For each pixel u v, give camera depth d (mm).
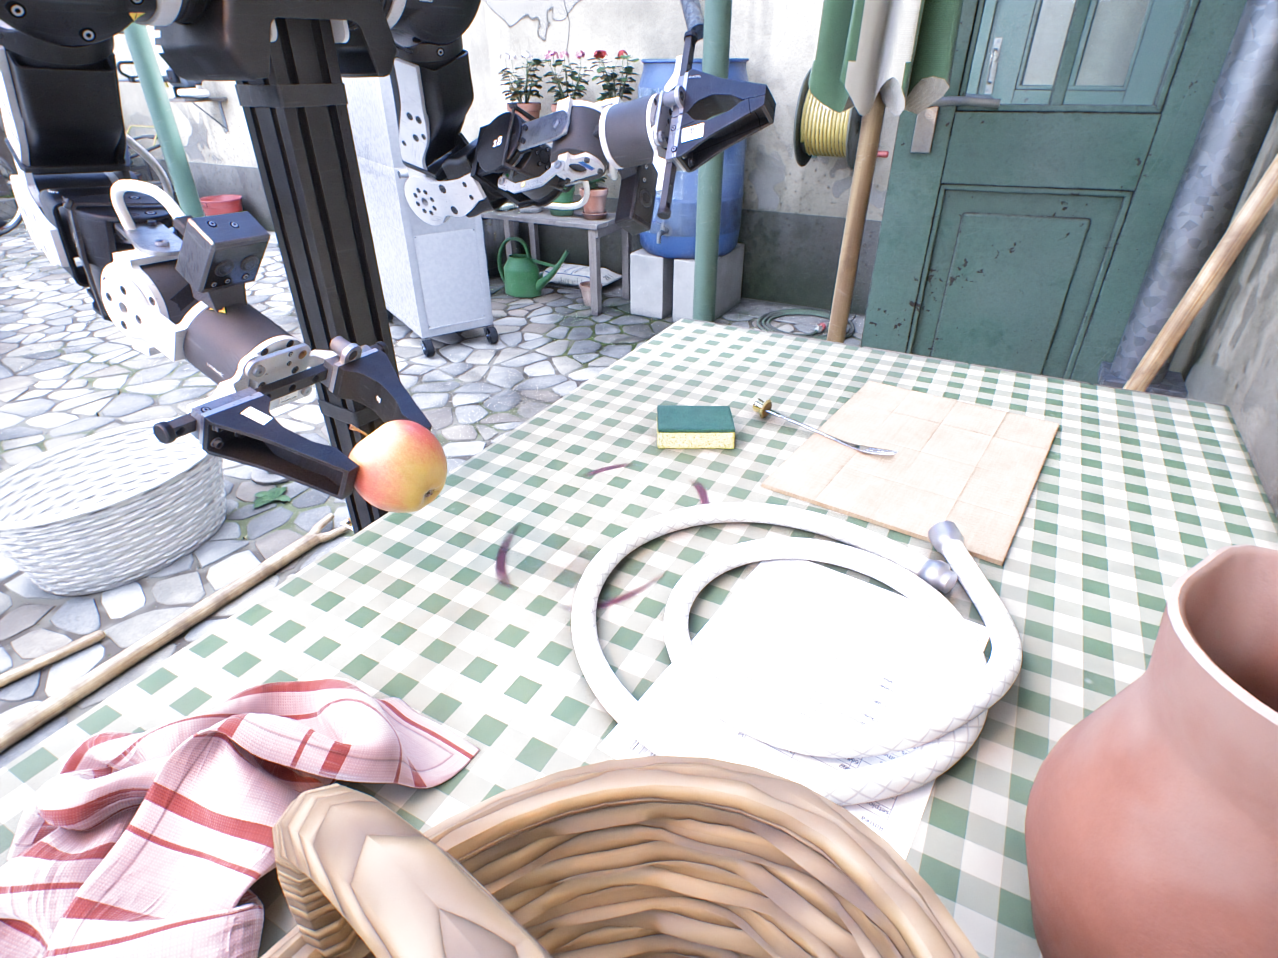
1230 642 266
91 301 3781
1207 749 217
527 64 3447
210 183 5407
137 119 5475
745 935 285
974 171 1500
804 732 393
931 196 1549
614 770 271
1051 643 478
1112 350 1584
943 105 1407
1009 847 355
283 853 151
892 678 452
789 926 271
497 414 2530
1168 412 786
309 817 141
